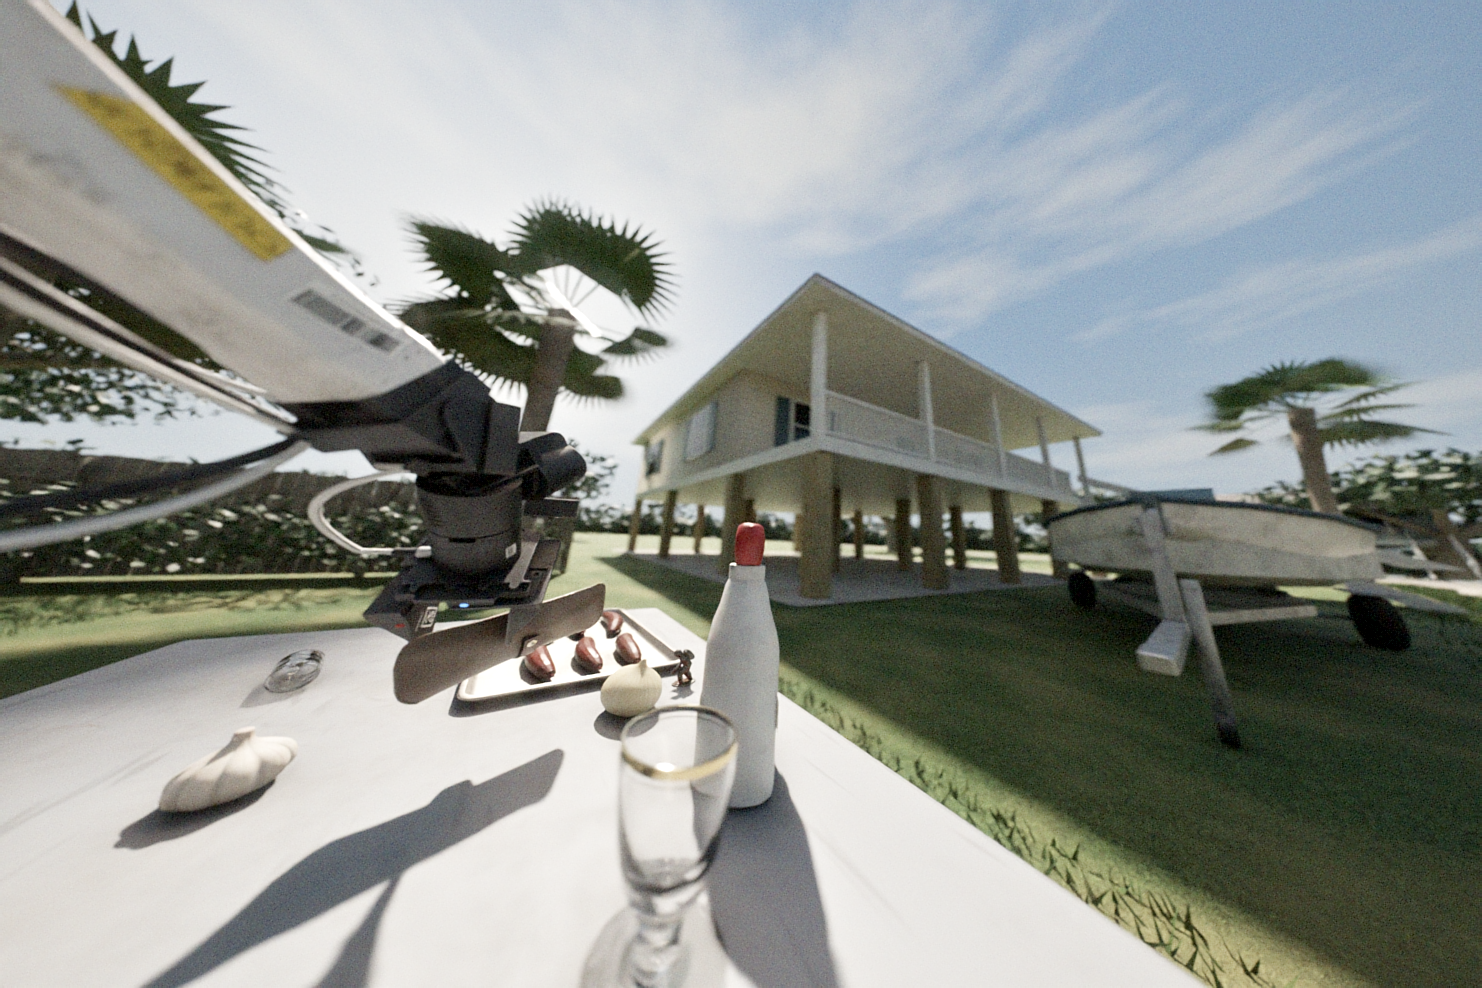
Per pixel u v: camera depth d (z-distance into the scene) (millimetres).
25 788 240
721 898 187
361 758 285
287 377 153
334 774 266
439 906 178
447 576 254
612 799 253
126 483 121
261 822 221
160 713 335
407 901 179
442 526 223
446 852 207
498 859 204
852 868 208
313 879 188
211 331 134
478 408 203
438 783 261
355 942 161
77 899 174
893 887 198
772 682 275
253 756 244
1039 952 169
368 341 159
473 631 290
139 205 108
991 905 190
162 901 174
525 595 268
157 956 153
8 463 3442
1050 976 160
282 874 190
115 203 104
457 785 260
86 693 365
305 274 143
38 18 93
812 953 164
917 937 173
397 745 303
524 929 169
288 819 225
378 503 4749
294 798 241
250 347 139
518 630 288
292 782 256
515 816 234
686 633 678
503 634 305
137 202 108
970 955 166
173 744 292
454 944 162
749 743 256
